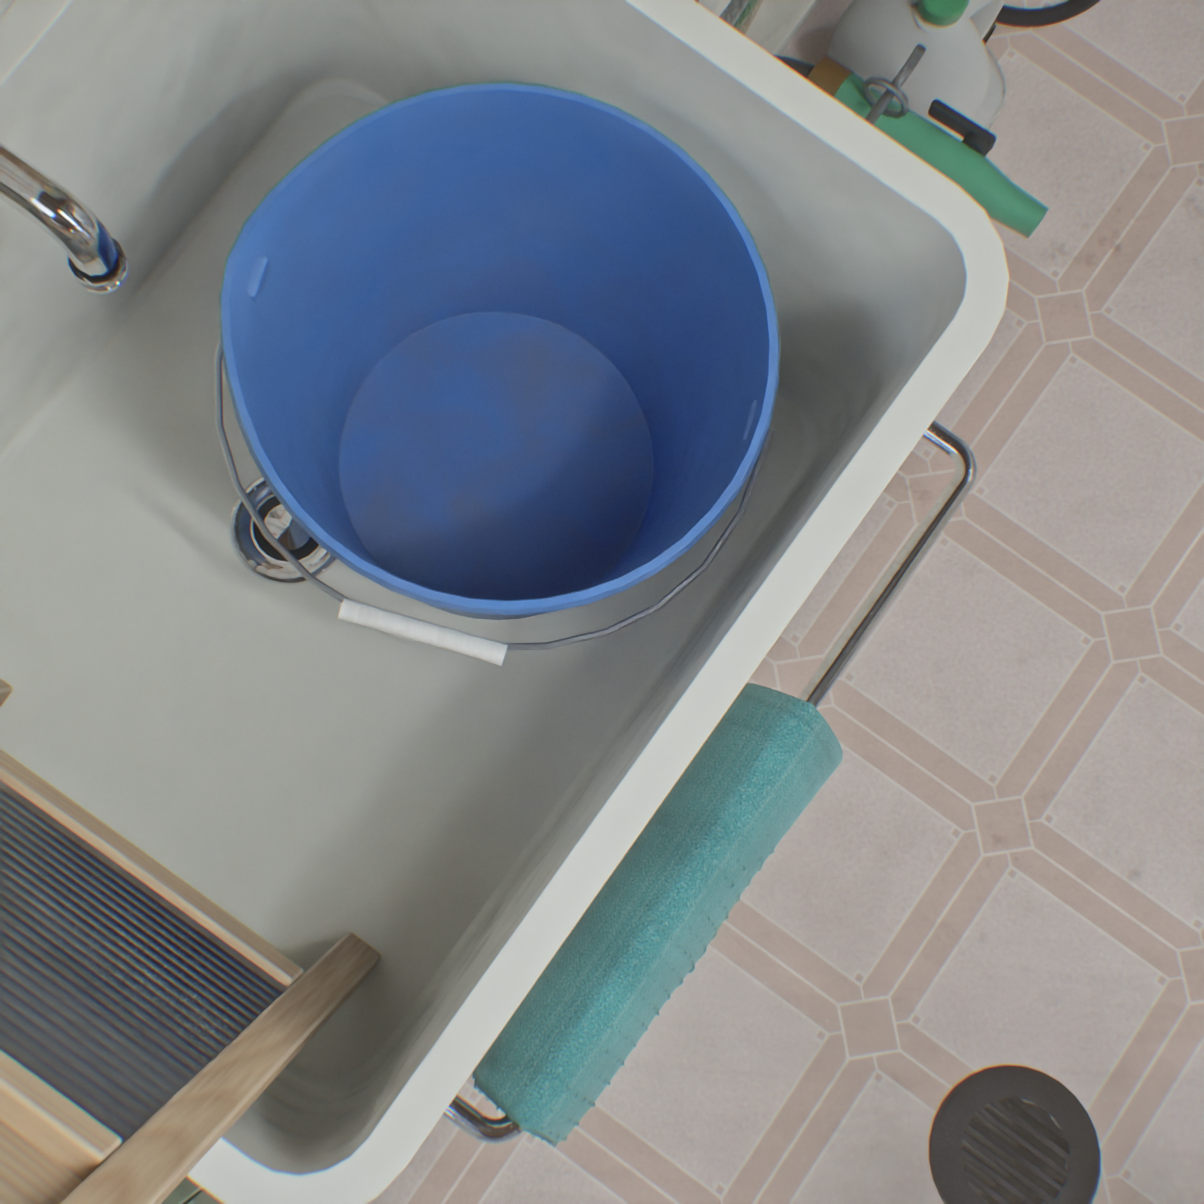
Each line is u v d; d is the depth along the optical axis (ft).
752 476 3.589
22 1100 2.665
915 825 6.110
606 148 3.722
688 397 4.083
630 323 4.216
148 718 4.213
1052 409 6.385
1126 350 6.438
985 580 6.267
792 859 6.064
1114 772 6.183
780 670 6.169
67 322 4.169
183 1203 3.567
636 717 4.133
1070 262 6.480
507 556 4.319
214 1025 3.307
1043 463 6.350
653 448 4.375
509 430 4.371
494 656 3.509
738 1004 5.974
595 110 3.628
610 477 4.368
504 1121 3.358
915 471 6.317
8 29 3.404
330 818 4.200
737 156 3.706
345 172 3.665
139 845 4.164
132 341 4.360
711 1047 5.946
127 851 3.726
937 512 3.599
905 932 6.048
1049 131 6.557
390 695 4.256
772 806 3.442
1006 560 6.283
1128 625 6.271
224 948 3.670
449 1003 3.482
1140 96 6.600
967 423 6.357
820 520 3.346
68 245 2.989
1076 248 6.490
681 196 3.701
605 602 4.326
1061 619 6.260
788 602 3.316
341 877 4.180
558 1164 5.856
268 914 4.156
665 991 3.453
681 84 3.614
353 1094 3.980
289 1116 3.645
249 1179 3.092
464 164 3.830
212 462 4.323
